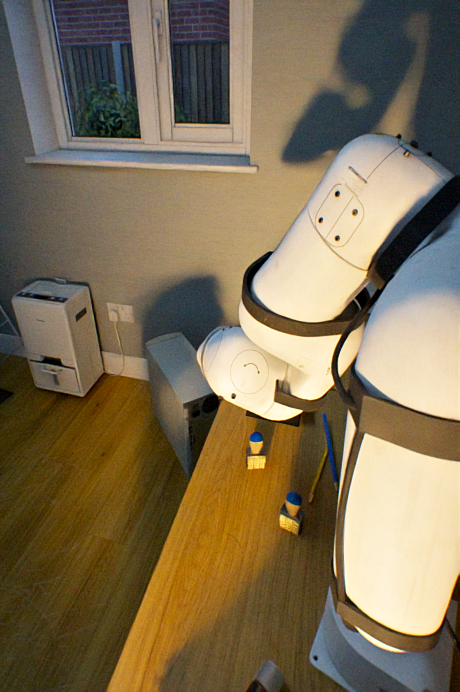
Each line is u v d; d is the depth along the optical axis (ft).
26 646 3.896
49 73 5.816
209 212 5.512
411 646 0.902
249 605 1.800
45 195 6.122
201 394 4.986
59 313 6.010
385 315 0.694
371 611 0.920
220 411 2.828
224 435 2.641
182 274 6.078
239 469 2.414
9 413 6.578
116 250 6.214
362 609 0.942
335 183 0.933
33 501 5.217
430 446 0.664
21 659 3.810
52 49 5.691
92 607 4.173
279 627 1.727
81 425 6.332
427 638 0.891
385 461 0.734
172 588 1.863
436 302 0.634
